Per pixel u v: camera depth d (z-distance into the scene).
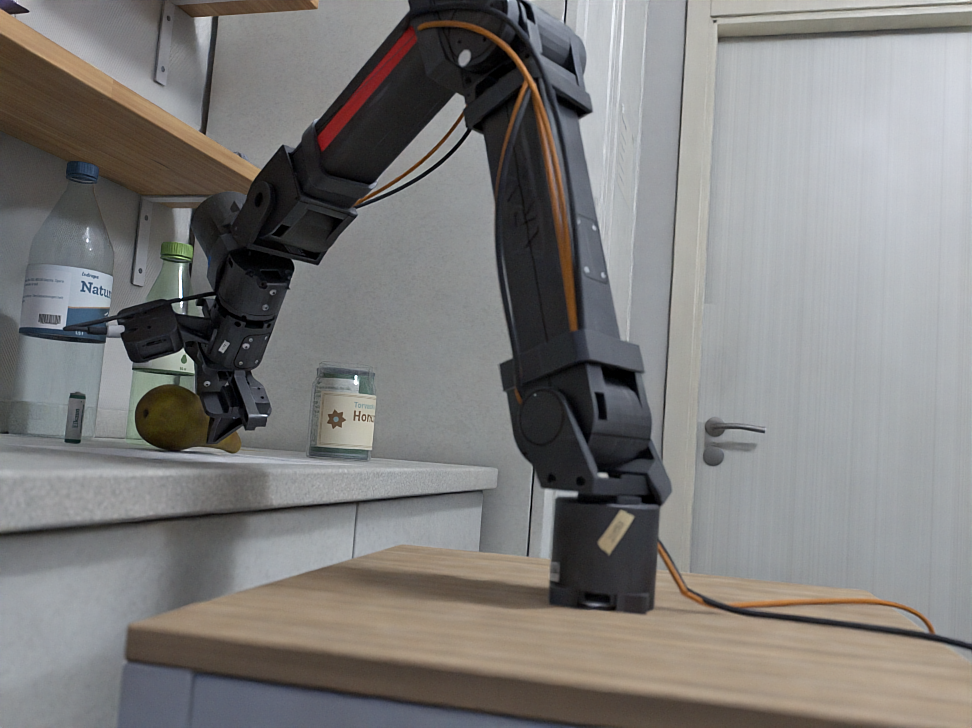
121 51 1.253
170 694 0.373
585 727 0.342
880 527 2.155
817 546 2.187
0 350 1.074
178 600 0.564
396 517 0.919
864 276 2.224
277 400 1.348
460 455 1.263
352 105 0.696
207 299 0.896
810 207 2.276
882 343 2.197
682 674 0.363
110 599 0.503
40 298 0.993
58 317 0.993
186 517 0.572
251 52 1.424
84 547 0.481
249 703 0.367
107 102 0.933
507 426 1.250
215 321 0.805
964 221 2.177
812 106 2.301
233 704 0.368
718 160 2.349
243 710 0.367
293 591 0.487
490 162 0.591
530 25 0.582
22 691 0.443
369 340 1.318
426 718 0.351
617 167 1.727
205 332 0.815
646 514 0.508
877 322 2.205
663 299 2.269
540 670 0.353
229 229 0.794
